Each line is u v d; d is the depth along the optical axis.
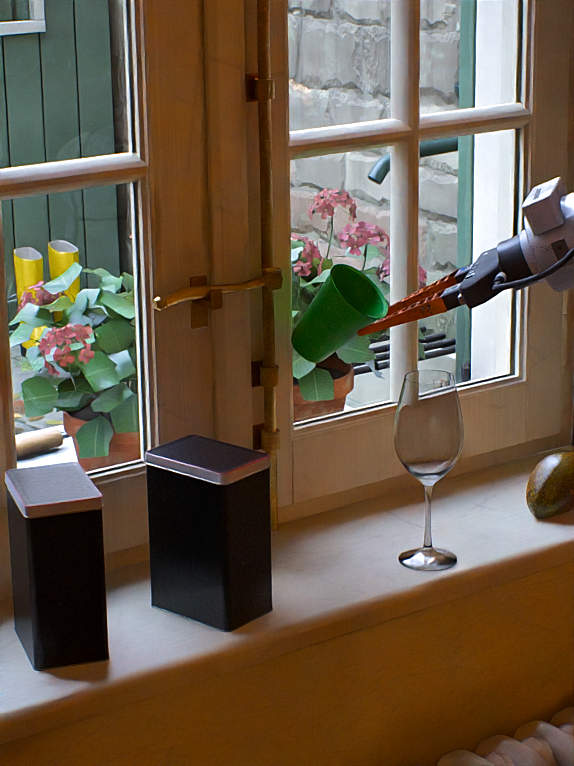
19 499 1.881
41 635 1.897
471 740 2.268
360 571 2.150
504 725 2.297
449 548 2.214
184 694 1.985
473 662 2.237
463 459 2.456
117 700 1.890
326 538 2.250
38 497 1.879
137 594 2.094
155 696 1.962
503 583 2.186
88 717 1.917
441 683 2.213
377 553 2.202
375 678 2.147
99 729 1.929
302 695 2.086
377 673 2.147
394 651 2.155
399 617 2.147
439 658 2.201
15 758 1.875
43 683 1.881
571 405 2.553
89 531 1.883
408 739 2.202
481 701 2.262
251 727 2.052
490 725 2.282
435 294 2.087
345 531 2.271
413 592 2.104
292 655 2.063
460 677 2.230
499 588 2.234
